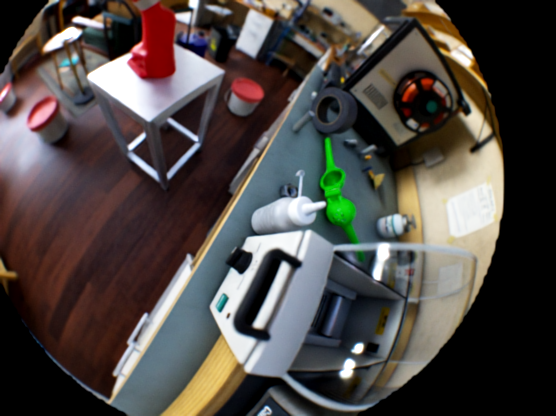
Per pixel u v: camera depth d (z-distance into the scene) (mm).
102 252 754
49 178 727
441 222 293
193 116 1381
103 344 497
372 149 424
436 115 268
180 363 131
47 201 677
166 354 132
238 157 1385
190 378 122
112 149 1006
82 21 639
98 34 852
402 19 201
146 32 349
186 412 62
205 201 1137
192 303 175
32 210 592
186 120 1338
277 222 182
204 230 1057
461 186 254
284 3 1681
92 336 489
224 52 1752
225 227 233
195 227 1043
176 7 703
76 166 852
